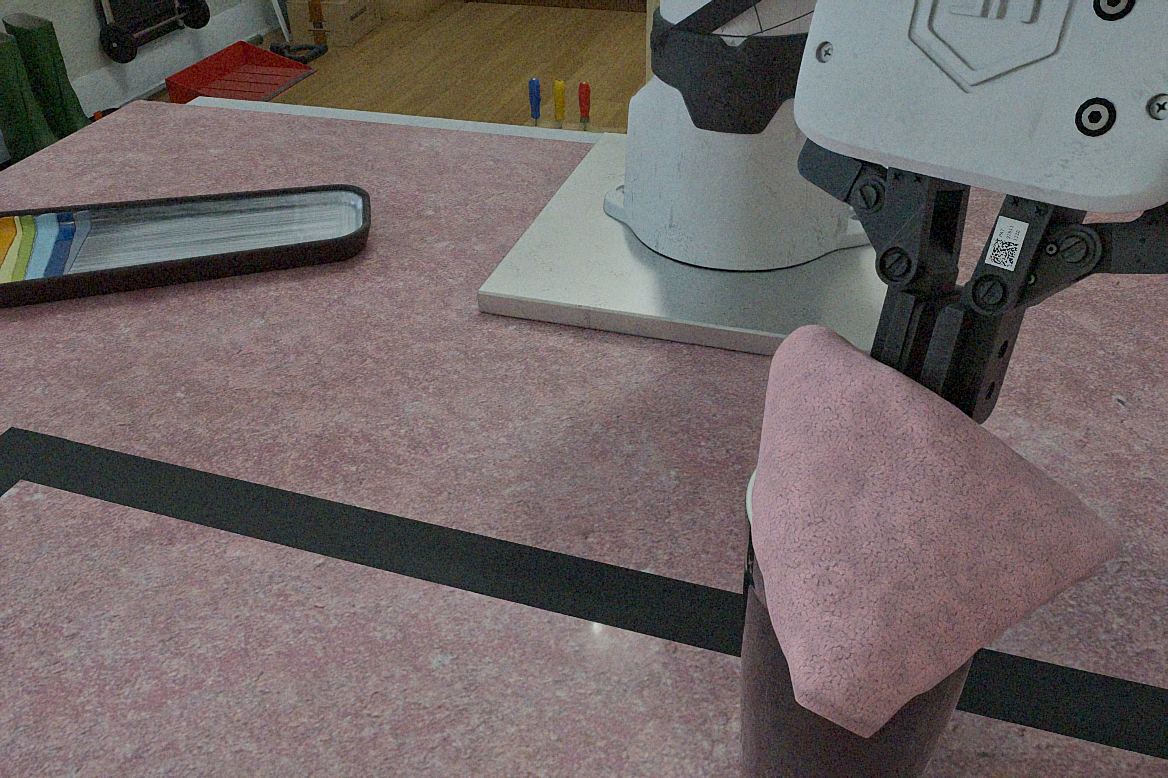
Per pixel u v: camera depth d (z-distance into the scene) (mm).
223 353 592
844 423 258
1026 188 227
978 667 392
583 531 461
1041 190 224
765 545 252
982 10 226
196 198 728
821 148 284
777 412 275
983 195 741
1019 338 582
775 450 267
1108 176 214
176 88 2994
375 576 441
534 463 501
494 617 420
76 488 494
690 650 403
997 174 230
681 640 407
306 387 561
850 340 556
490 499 480
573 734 372
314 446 517
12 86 2444
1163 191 209
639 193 655
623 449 509
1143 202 212
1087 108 214
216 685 395
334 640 412
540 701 385
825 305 587
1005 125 226
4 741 375
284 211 734
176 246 694
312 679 396
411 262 678
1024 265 243
